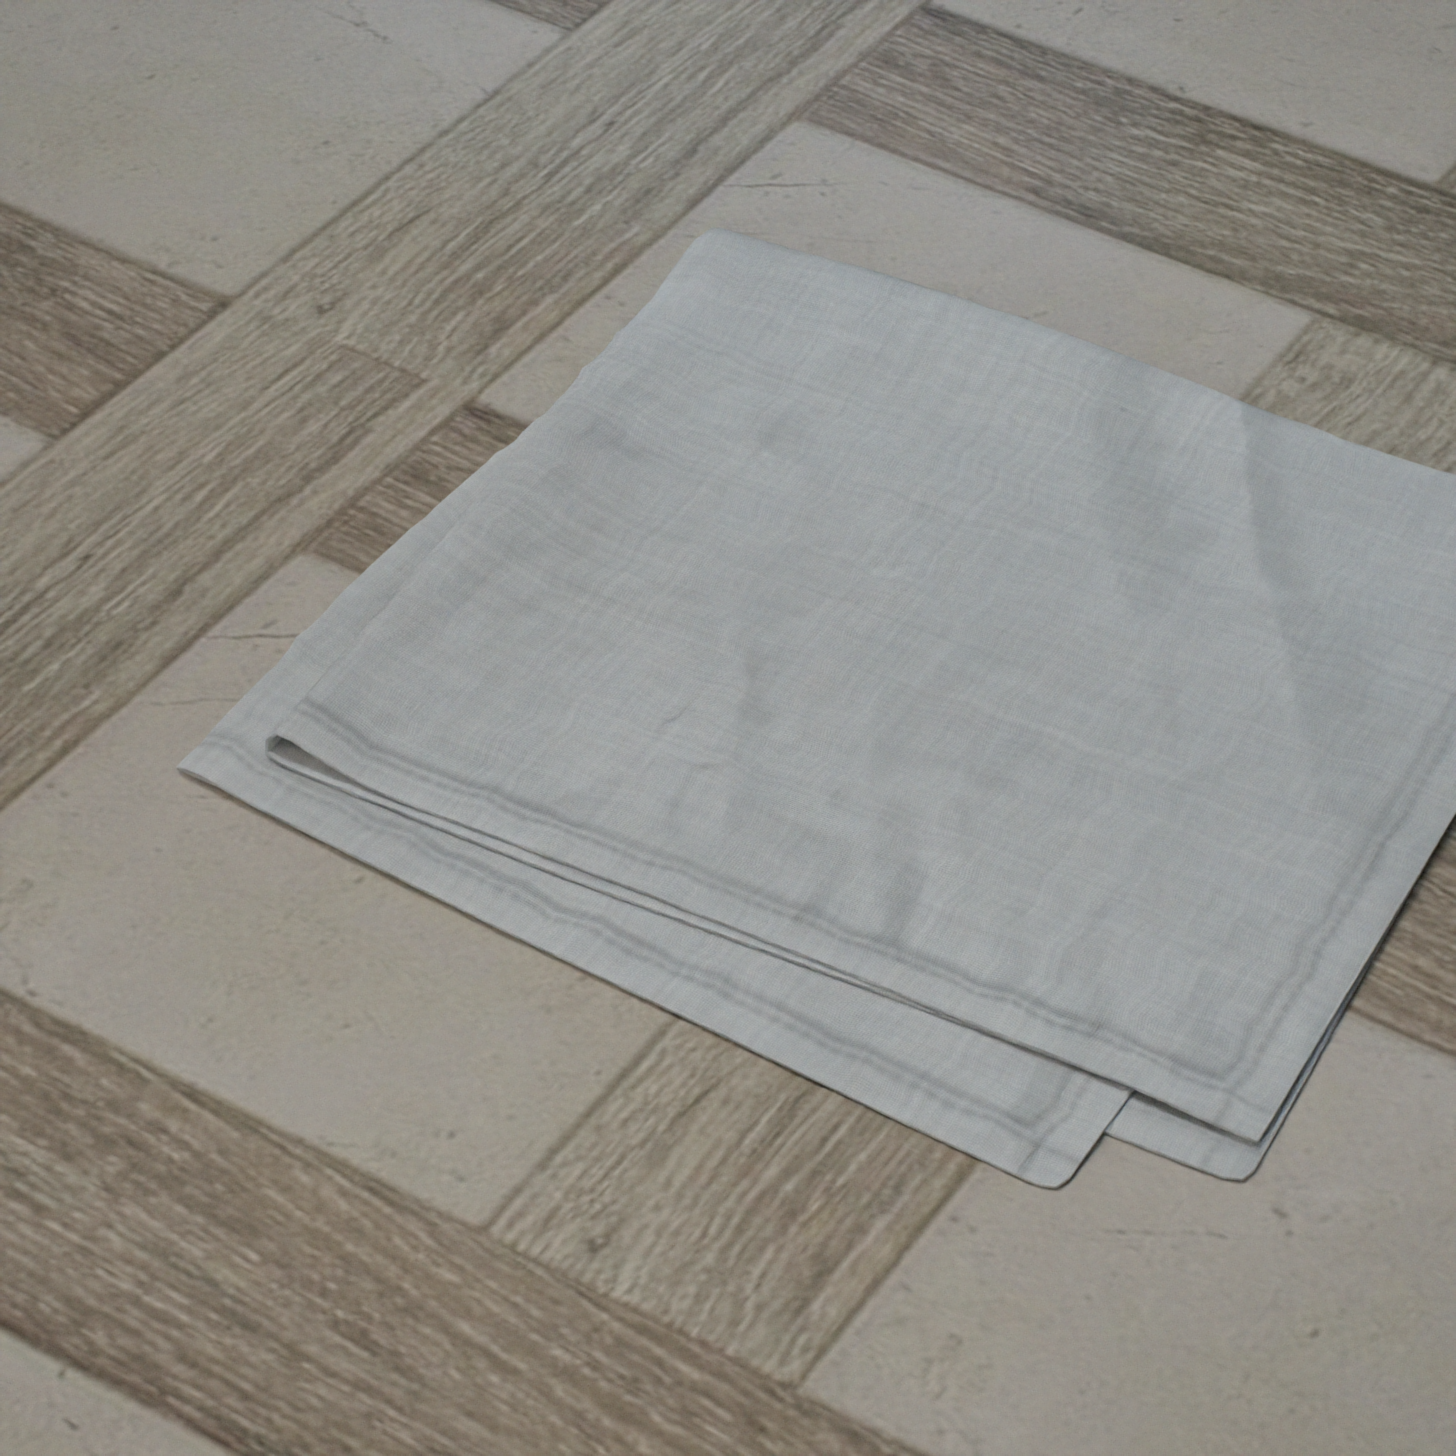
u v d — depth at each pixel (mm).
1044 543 725
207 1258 601
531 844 662
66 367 756
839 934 650
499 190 804
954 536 725
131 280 776
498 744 679
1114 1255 610
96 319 767
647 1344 593
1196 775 682
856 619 707
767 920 652
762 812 670
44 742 681
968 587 715
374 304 775
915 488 735
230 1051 631
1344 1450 585
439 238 791
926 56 846
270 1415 580
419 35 843
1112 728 690
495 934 653
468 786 671
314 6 849
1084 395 752
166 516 725
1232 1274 608
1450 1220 618
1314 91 844
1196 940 653
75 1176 611
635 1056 635
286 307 772
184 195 797
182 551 719
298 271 781
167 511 726
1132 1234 613
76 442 740
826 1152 622
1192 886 662
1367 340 781
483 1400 584
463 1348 591
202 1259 601
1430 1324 603
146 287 775
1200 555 725
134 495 729
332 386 755
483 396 755
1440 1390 594
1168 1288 606
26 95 820
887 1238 610
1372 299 791
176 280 777
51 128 812
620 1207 612
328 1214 608
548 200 802
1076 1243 611
